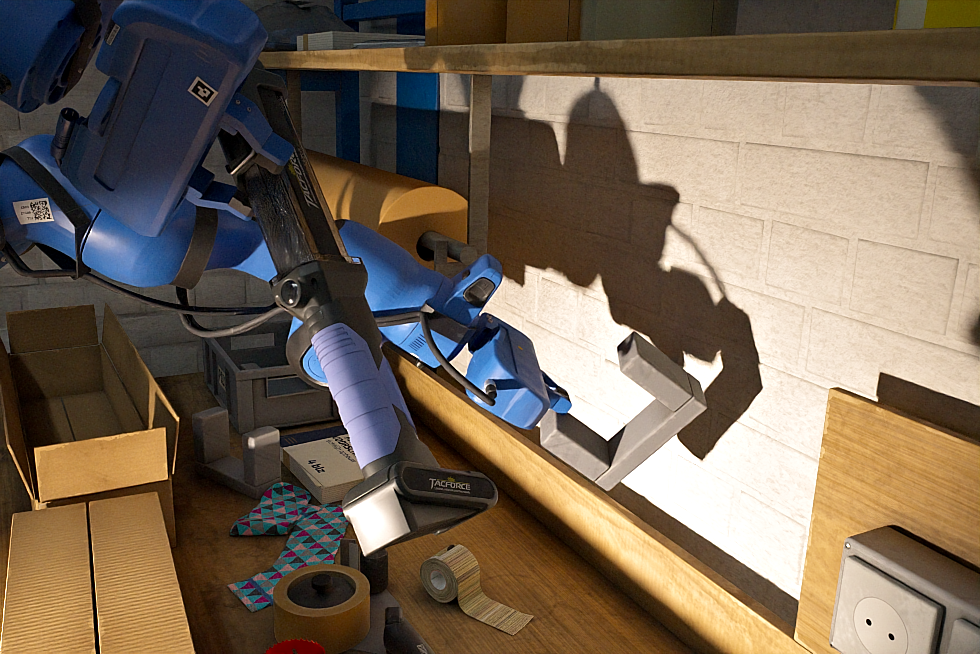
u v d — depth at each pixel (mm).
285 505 1301
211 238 916
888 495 751
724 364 1001
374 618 1047
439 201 1104
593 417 1247
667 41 459
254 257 995
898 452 738
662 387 901
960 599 646
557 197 1271
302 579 1040
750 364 969
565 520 1224
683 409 914
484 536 1245
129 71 525
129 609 866
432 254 1141
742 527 1002
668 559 1028
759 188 926
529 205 1342
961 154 731
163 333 1928
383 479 514
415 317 878
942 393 765
